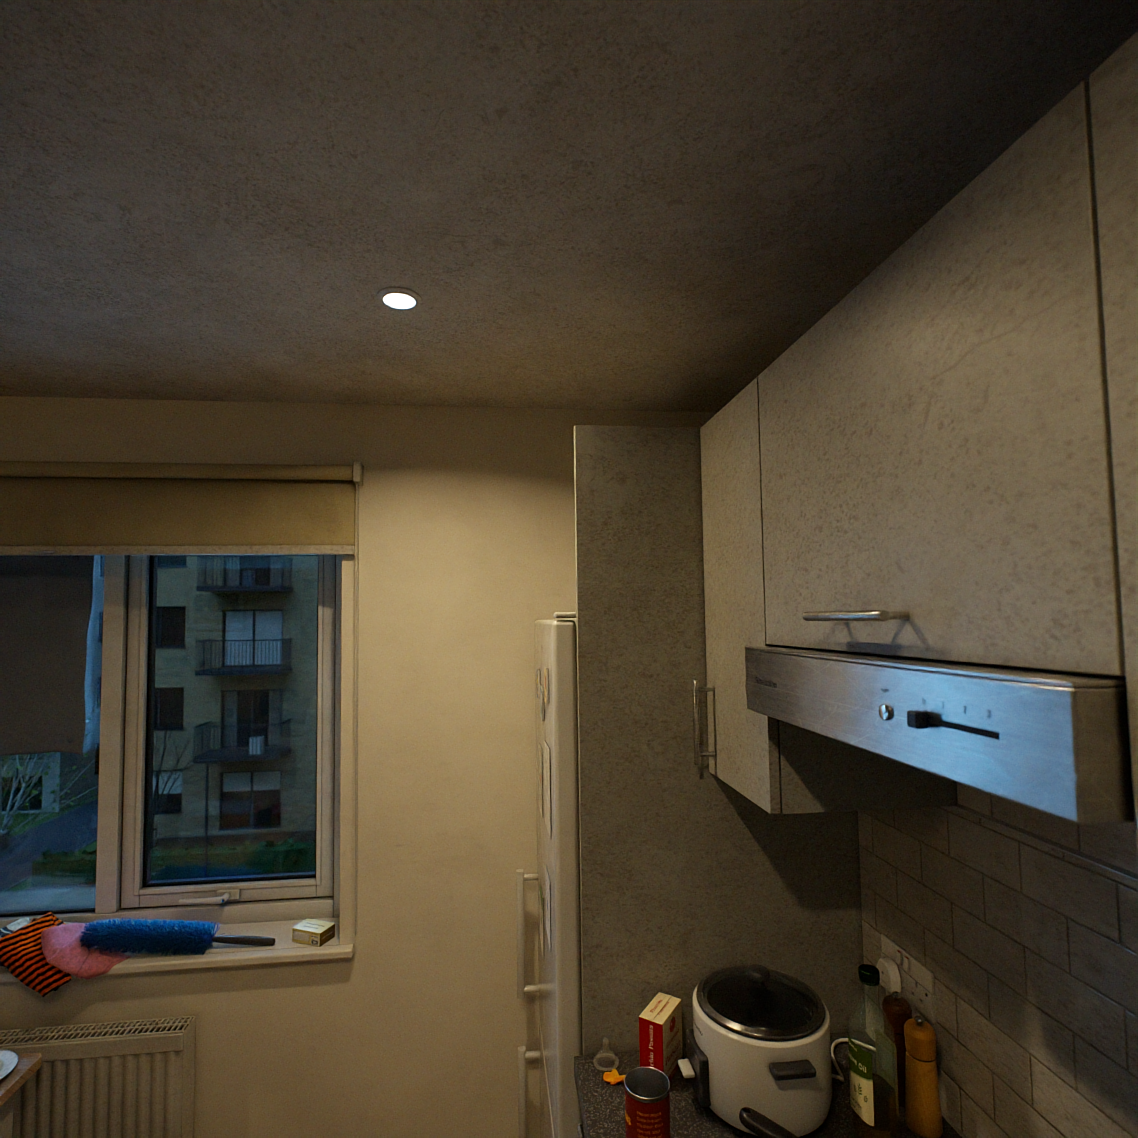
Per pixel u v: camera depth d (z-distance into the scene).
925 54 0.733
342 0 0.660
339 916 1.965
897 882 1.236
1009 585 0.559
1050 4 0.674
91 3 0.659
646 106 0.802
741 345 1.516
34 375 1.640
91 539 1.773
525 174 0.922
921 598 0.673
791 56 0.733
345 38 0.703
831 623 0.850
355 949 1.804
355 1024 1.793
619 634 1.334
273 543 1.826
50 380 1.675
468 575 1.899
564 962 1.308
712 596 1.305
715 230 1.062
